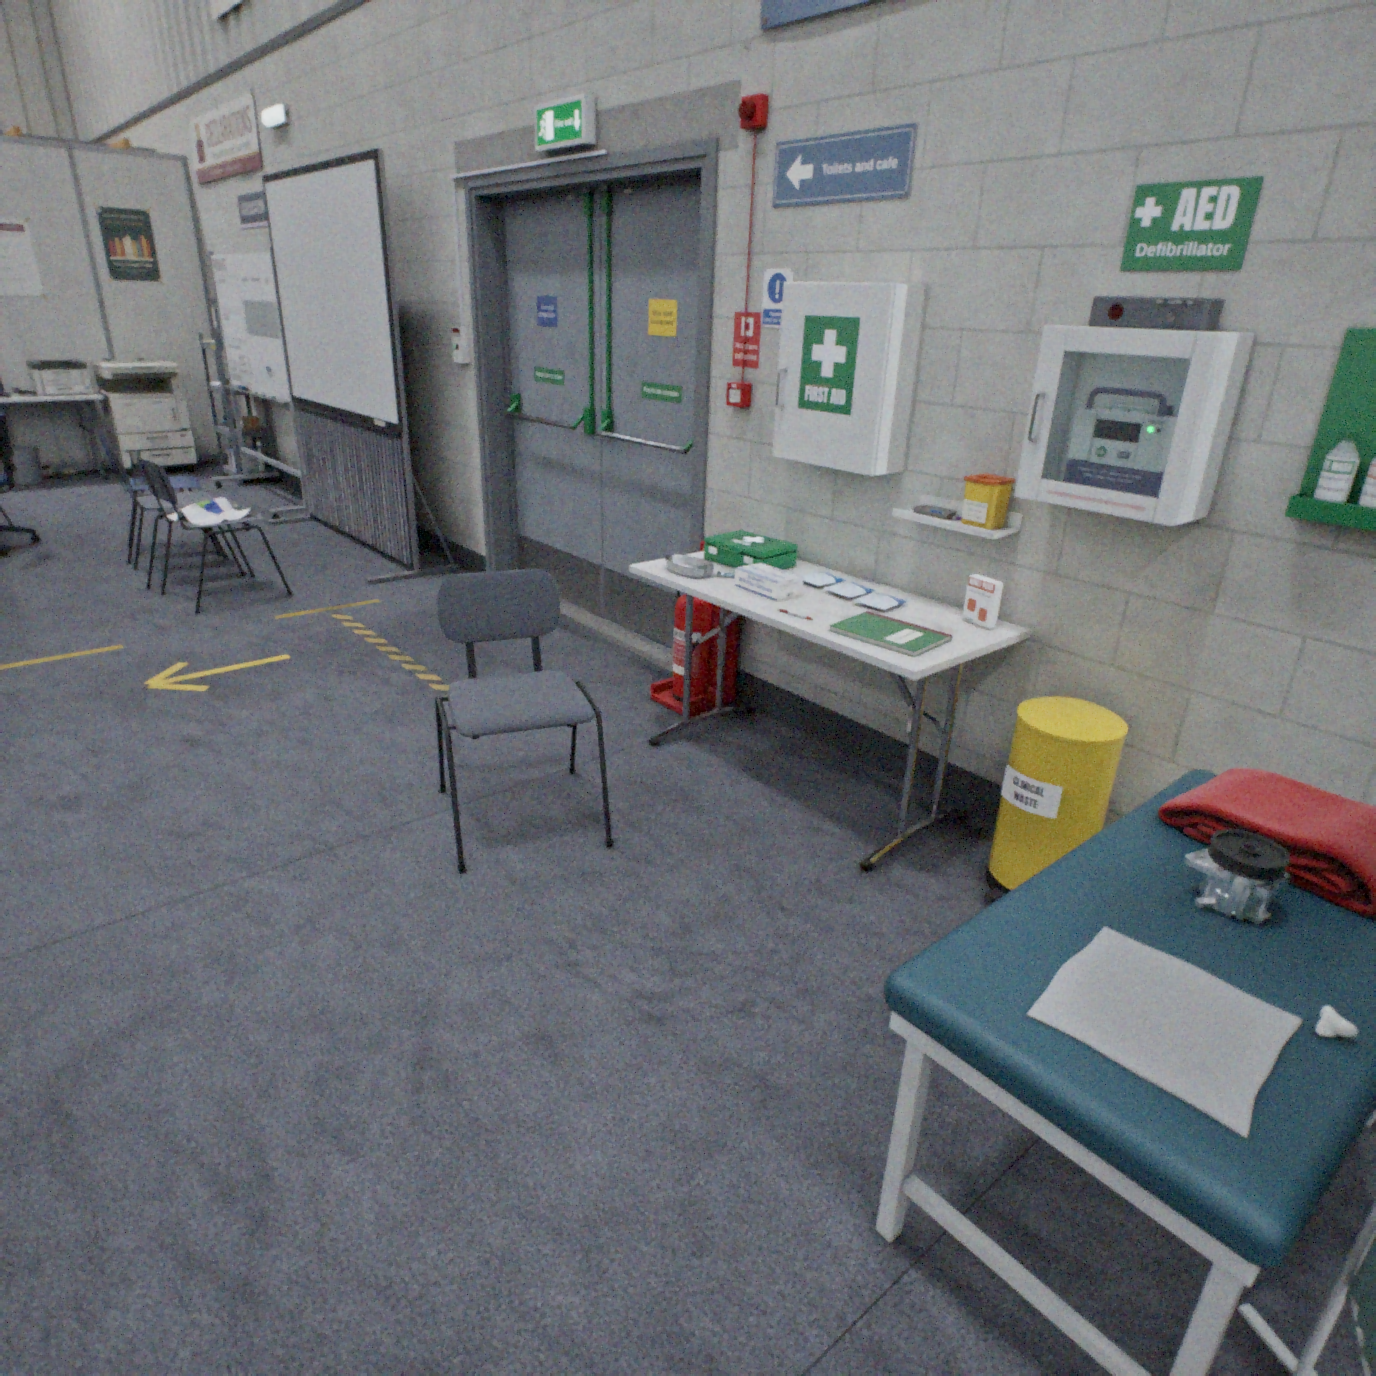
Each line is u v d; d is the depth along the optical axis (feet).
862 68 9.323
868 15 9.135
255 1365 4.865
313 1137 6.184
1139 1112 3.999
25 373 26.207
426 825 9.854
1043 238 8.320
